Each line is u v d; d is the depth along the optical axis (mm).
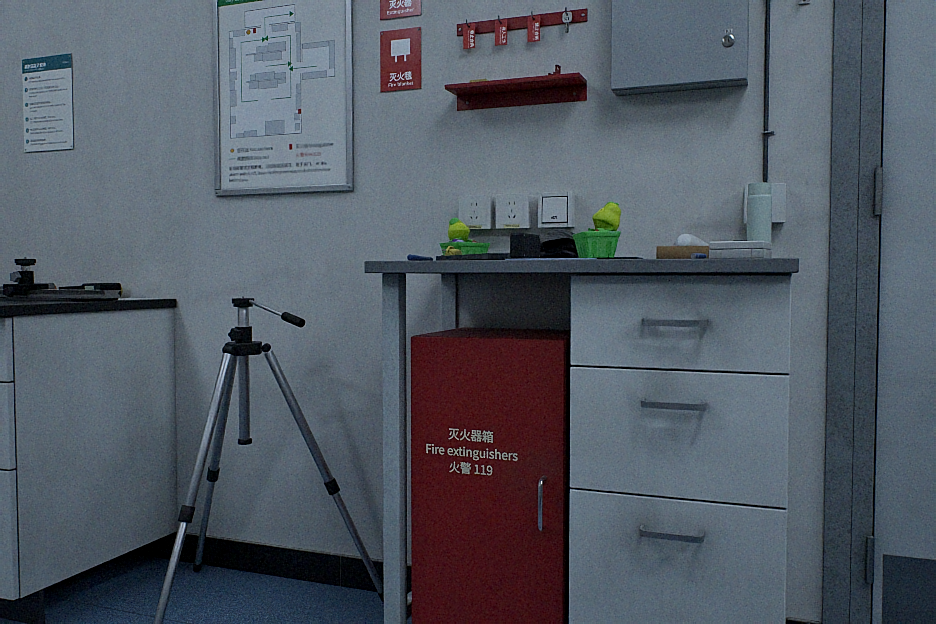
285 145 2220
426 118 2072
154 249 2405
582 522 1542
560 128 1948
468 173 2037
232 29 2266
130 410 2229
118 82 2428
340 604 2091
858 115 1704
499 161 2006
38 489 1951
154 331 2311
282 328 2255
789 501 1797
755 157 1792
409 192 2098
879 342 1719
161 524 2350
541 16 1949
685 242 1761
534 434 1606
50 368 1978
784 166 1771
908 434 1706
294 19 2193
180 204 2364
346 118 2142
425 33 2063
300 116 2199
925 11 1662
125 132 2426
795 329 1777
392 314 1686
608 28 1896
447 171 2057
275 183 2237
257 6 2233
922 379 1693
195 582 2241
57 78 2508
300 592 2170
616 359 1506
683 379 1463
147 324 2284
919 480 1702
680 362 1464
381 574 2164
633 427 1500
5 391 1871
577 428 1538
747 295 1418
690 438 1463
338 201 2175
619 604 1523
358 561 2188
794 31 1753
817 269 1756
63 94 2502
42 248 2566
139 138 2408
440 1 2045
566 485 1609
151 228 2406
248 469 2317
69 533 2040
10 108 2590
